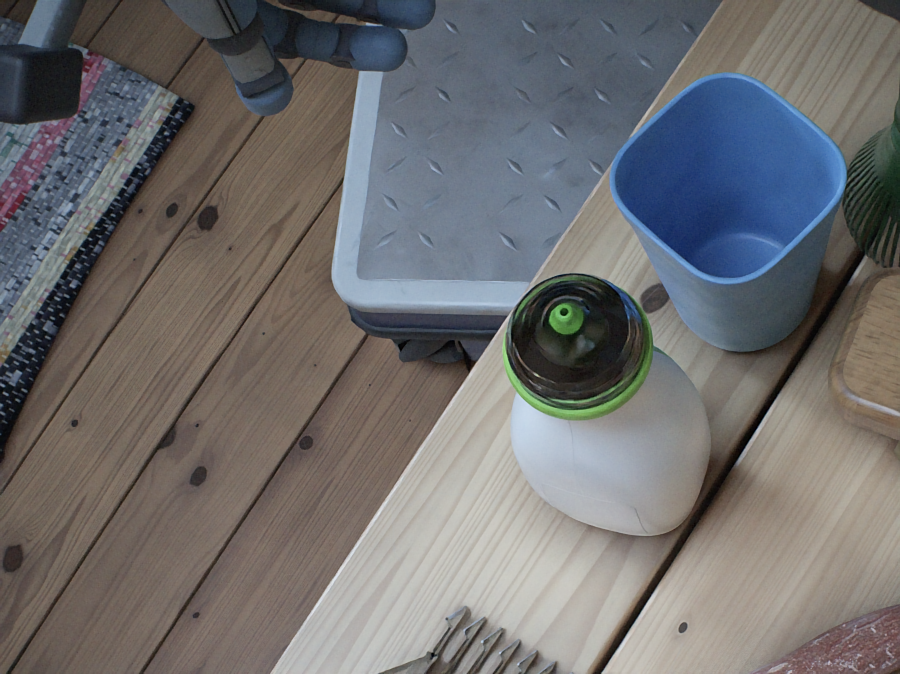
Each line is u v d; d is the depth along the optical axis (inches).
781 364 27.16
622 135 51.90
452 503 27.28
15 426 60.11
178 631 57.38
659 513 25.01
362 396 58.63
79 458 59.45
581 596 26.64
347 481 57.94
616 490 24.05
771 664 25.40
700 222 27.13
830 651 25.12
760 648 26.08
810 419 26.87
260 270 60.33
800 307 26.27
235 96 62.31
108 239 61.50
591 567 26.73
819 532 26.41
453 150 52.50
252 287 60.21
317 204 60.70
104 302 60.87
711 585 26.42
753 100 24.50
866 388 24.91
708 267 27.60
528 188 51.85
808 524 26.46
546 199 51.66
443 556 27.08
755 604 26.26
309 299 59.81
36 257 61.50
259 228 60.76
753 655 26.06
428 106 53.00
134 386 59.86
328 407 58.69
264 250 60.51
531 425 23.61
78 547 58.61
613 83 52.39
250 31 22.33
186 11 21.67
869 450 26.62
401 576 27.09
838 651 25.09
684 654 26.20
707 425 25.02
